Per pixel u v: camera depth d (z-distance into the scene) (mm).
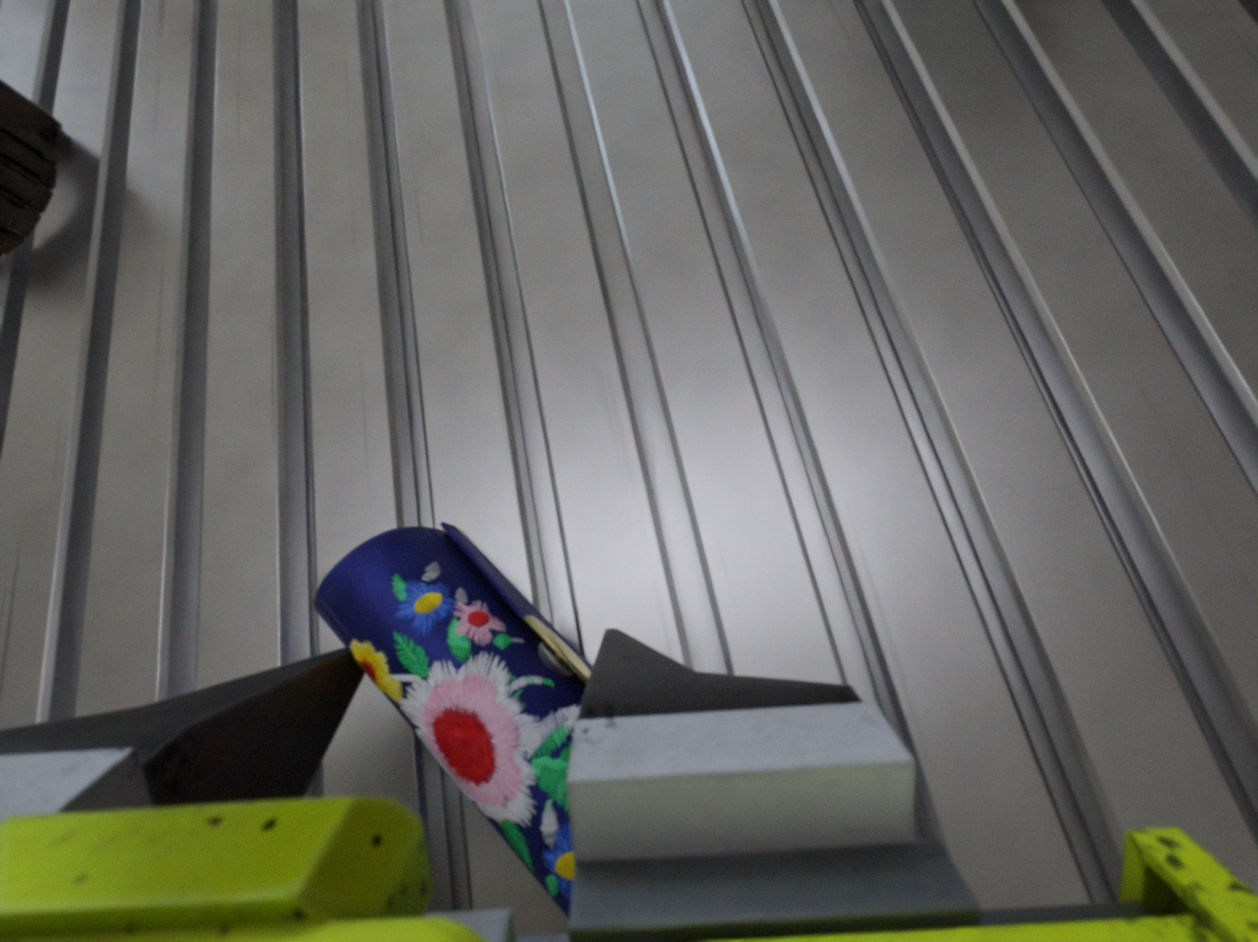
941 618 141
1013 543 144
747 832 67
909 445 154
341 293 193
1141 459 146
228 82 231
